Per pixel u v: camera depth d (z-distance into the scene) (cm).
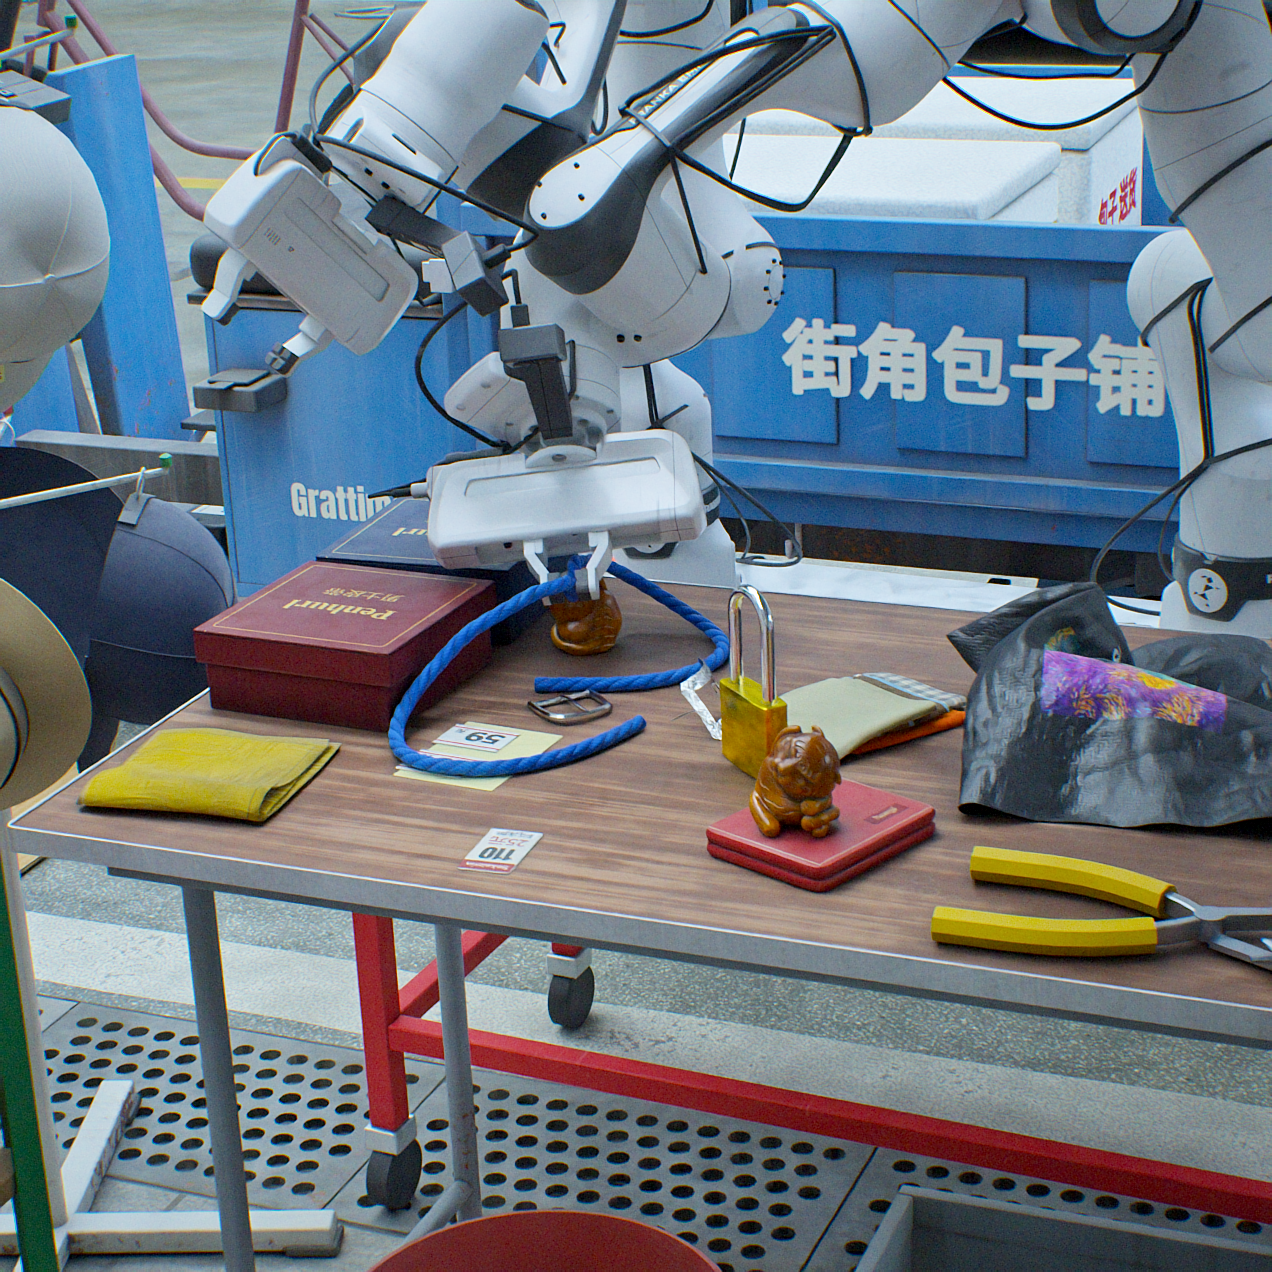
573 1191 261.4
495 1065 247.8
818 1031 289.3
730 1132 270.5
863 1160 264.4
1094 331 267.4
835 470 282.2
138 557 224.3
